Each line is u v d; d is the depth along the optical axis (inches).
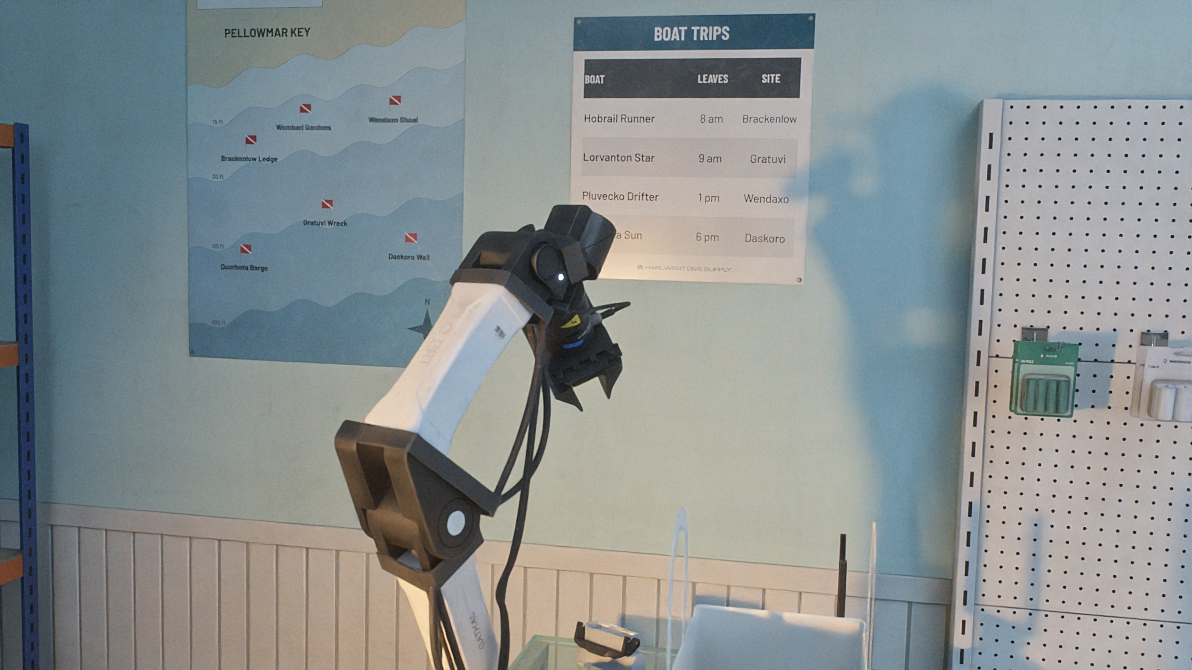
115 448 88.26
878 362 75.28
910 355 74.80
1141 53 70.30
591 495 80.30
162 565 88.31
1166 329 69.38
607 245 44.11
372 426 36.94
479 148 79.95
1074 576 71.74
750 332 76.93
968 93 72.67
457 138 80.14
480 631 40.14
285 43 82.33
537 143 79.02
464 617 39.41
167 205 85.56
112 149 86.16
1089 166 69.55
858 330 75.38
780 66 74.96
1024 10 71.54
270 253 83.97
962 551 72.71
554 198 79.08
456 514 37.47
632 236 78.03
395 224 81.67
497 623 82.66
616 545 80.21
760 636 38.20
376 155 81.55
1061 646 72.27
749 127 75.72
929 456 75.07
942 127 73.18
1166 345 69.35
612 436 79.61
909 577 75.75
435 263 81.27
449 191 80.59
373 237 82.12
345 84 81.61
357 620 85.07
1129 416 70.25
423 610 39.12
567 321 42.91
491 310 39.19
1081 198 69.80
